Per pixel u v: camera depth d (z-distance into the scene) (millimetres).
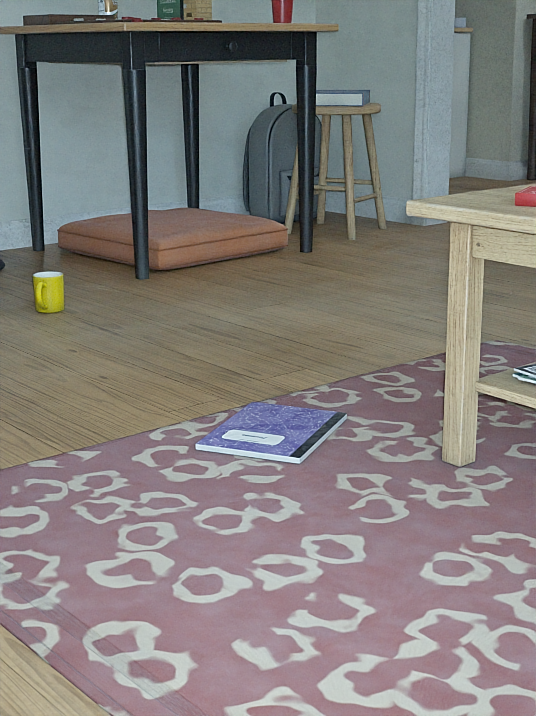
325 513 1639
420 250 3726
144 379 2315
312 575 1447
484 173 5678
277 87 4432
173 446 1916
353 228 3931
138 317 2841
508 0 5392
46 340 2627
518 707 1156
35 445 1938
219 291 3132
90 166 3961
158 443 1931
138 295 3090
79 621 1336
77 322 2795
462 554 1504
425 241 3893
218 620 1336
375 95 4307
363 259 3578
